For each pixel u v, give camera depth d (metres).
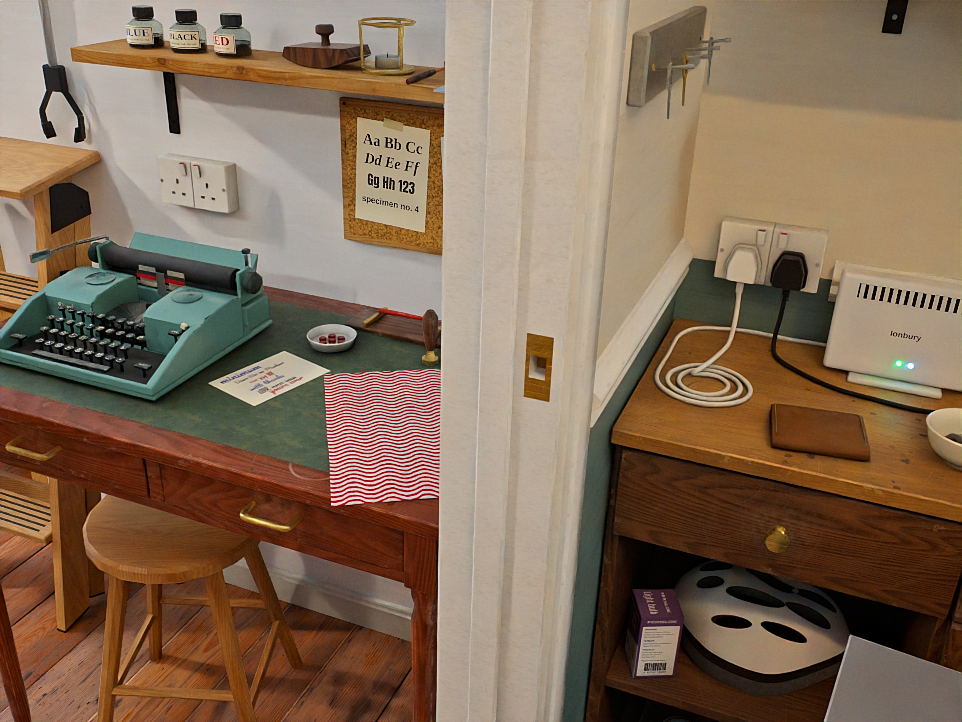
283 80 1.409
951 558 1.082
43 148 1.800
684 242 1.408
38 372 1.422
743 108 1.322
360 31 1.389
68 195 1.747
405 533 1.169
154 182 1.770
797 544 1.150
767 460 1.110
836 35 1.242
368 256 1.656
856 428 1.149
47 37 1.702
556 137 0.807
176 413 1.325
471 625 1.058
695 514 1.187
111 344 1.401
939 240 1.294
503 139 0.813
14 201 1.927
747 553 1.181
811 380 1.296
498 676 1.090
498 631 1.051
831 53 1.253
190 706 1.807
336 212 1.645
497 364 0.907
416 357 1.508
